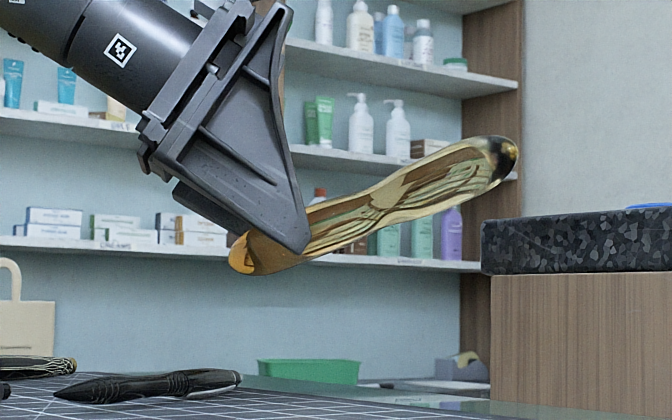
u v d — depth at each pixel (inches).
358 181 112.65
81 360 93.55
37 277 91.70
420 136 118.09
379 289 113.40
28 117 83.29
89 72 22.51
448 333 118.70
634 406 19.96
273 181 21.78
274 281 105.75
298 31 109.32
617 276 20.48
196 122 21.05
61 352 92.54
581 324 21.07
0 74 90.91
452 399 22.37
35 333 77.84
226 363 102.01
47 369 23.99
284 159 21.79
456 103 121.56
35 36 22.45
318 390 26.00
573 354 21.18
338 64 105.56
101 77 22.45
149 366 97.31
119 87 22.43
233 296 102.91
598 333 20.73
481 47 120.08
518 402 22.22
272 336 105.22
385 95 115.52
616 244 20.55
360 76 110.76
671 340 19.44
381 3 115.99
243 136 21.84
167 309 98.72
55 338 92.30
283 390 27.26
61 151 93.67
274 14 21.61
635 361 20.02
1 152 90.54
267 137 21.91
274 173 21.84
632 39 106.24
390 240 107.88
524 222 22.45
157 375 17.96
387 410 17.54
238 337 102.95
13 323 76.82
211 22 21.95
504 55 117.19
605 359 20.56
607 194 107.30
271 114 21.97
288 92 108.13
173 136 20.96
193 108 21.09
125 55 22.06
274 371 94.31
